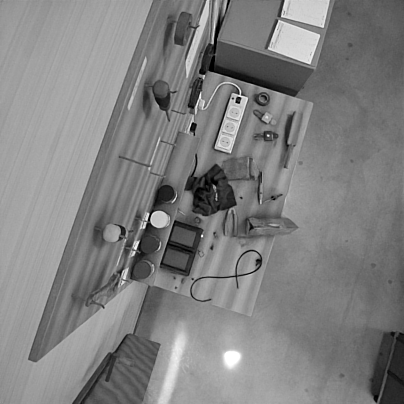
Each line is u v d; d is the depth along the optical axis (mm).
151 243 1131
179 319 2286
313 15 1436
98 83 466
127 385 1255
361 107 2428
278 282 2309
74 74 391
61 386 775
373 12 2501
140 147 757
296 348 2265
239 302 1468
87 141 492
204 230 1499
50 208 440
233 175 1505
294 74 1504
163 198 1145
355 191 2368
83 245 572
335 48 2473
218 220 1504
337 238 2337
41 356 530
